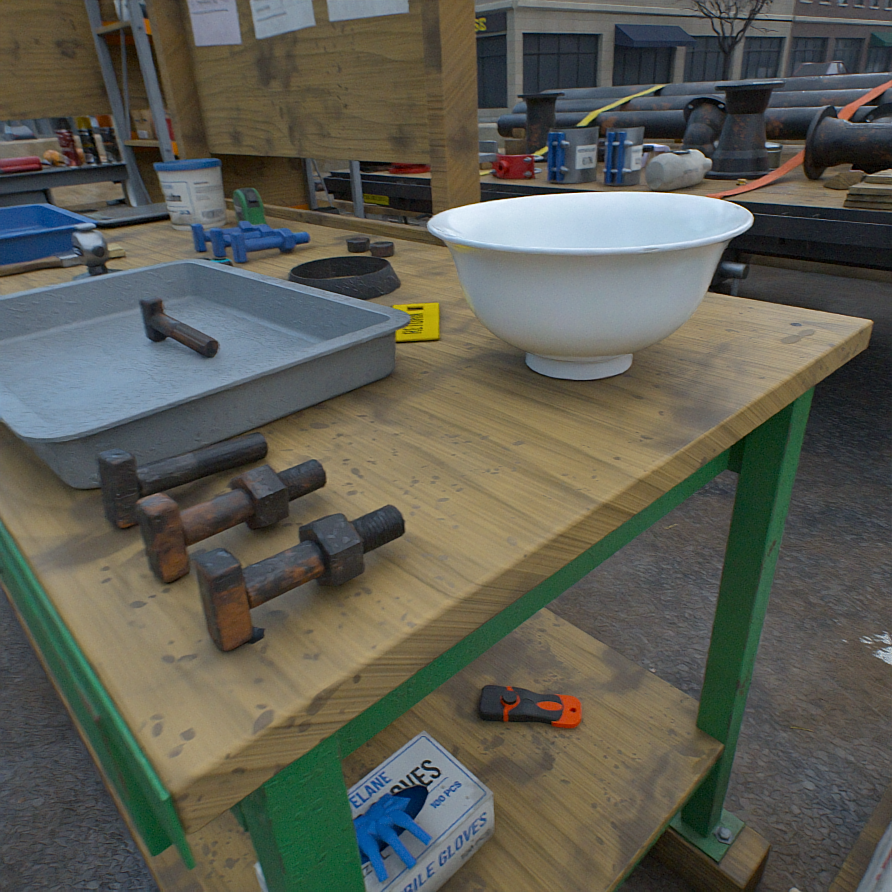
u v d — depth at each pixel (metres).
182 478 0.407
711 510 1.884
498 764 0.874
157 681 0.286
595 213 0.630
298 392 0.513
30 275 1.020
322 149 1.317
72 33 2.767
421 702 0.969
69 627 0.320
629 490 0.410
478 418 0.499
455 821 0.731
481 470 0.430
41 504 0.420
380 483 0.422
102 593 0.339
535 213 0.632
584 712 0.940
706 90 3.473
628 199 0.621
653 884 1.016
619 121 3.274
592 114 3.383
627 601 1.571
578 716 0.923
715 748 0.879
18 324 0.707
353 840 0.374
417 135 1.112
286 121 1.373
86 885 1.056
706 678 0.866
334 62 1.200
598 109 3.614
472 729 0.924
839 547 1.710
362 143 1.222
